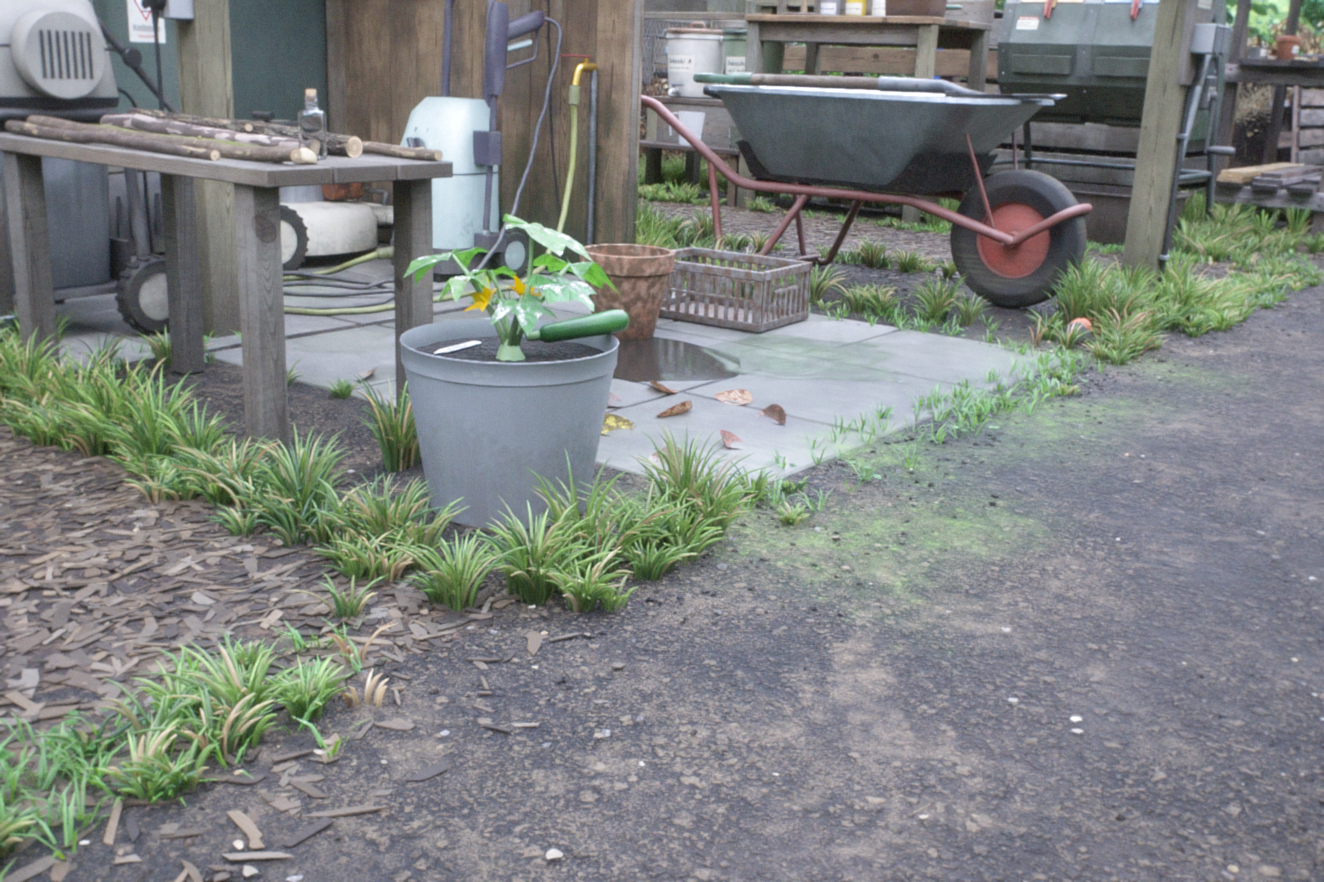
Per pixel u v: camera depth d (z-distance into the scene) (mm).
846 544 1751
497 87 3519
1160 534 1841
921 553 1732
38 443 2014
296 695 1210
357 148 2006
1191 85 3466
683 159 7384
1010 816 1119
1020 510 1924
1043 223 3449
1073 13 4980
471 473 1712
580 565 1552
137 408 1951
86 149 2005
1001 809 1129
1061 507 1943
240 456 1831
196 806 1081
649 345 2934
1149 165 3536
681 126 3890
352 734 1208
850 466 2102
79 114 2622
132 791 1078
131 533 1678
